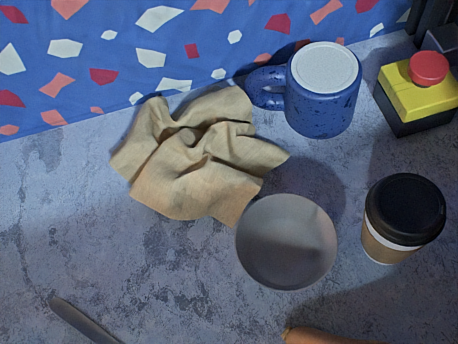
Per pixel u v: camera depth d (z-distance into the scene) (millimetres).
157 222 508
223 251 486
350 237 483
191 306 460
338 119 513
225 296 463
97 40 485
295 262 465
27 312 470
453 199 494
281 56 591
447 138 531
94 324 457
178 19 493
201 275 475
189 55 542
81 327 458
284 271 462
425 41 577
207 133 482
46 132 578
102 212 519
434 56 490
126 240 500
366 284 458
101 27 473
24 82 505
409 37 609
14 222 521
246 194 477
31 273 490
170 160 493
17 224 519
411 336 432
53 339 455
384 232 380
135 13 471
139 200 491
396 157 524
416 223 374
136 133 506
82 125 579
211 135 487
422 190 388
